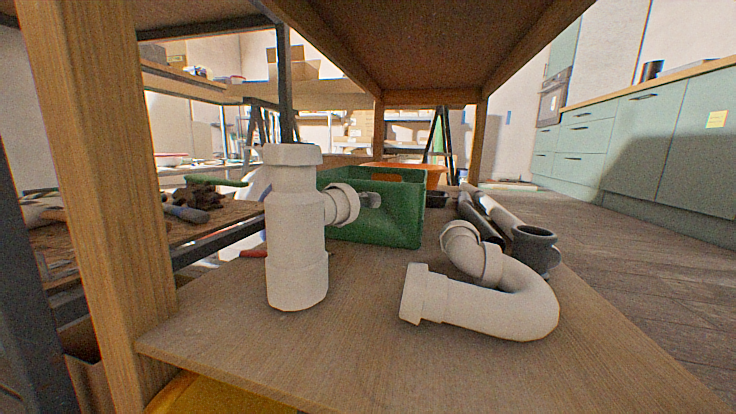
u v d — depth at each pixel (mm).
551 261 359
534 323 199
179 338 206
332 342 208
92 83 165
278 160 211
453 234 328
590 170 1989
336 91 1284
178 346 198
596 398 166
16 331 239
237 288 281
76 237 188
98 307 199
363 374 179
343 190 291
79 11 156
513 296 216
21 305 241
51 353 264
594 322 241
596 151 1935
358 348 202
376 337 215
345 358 192
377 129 1142
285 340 208
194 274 642
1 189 224
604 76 2344
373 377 177
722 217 1067
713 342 529
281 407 302
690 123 1235
